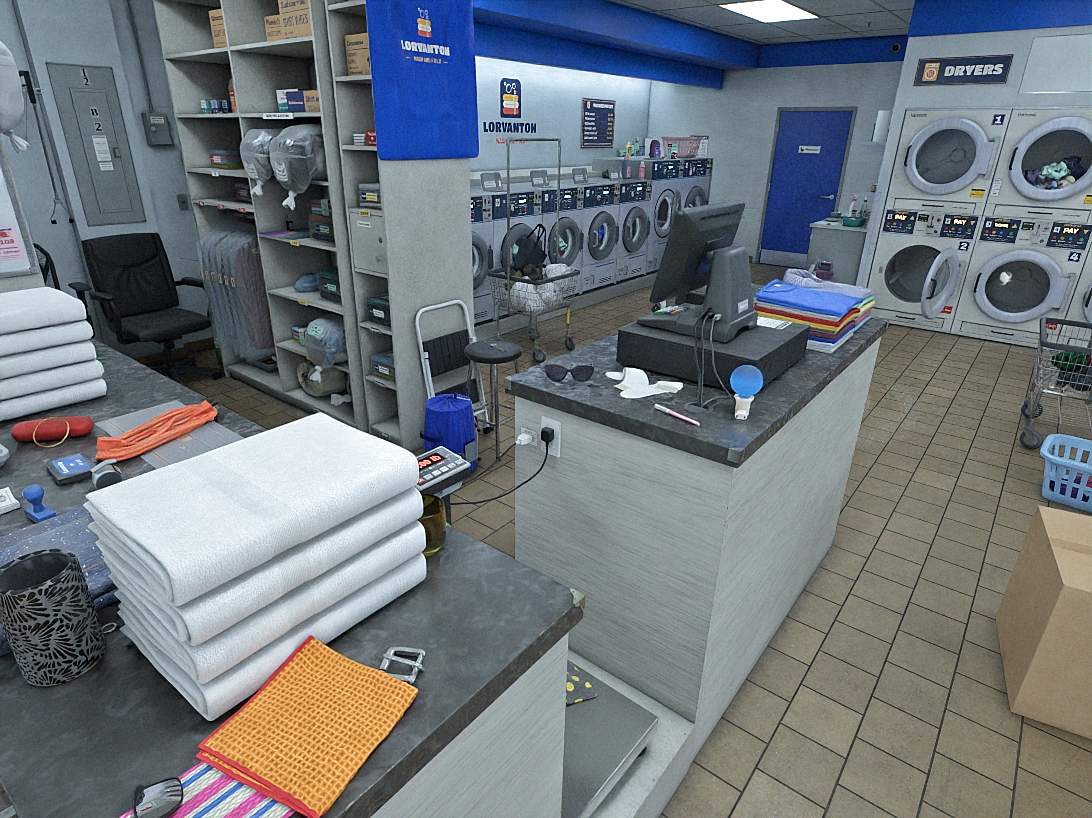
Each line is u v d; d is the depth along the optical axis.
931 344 5.809
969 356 5.503
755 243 9.293
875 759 1.923
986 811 1.779
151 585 0.741
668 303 7.093
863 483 3.457
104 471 1.216
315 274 3.996
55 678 0.814
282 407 4.299
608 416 1.659
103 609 0.948
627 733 1.627
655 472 1.630
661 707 1.859
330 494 0.827
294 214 4.016
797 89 8.346
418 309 3.484
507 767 0.971
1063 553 2.028
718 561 1.590
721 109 9.027
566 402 1.737
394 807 0.768
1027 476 3.553
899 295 6.320
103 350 2.047
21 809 0.669
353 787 0.697
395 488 0.904
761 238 9.209
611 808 1.578
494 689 0.850
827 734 2.001
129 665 0.850
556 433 1.803
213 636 0.746
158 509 0.782
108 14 4.211
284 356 4.218
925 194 5.896
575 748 1.585
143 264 4.520
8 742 0.742
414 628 0.921
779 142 8.678
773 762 1.909
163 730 0.759
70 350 1.598
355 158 3.279
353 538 0.864
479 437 3.916
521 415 1.878
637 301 7.159
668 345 1.855
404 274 3.346
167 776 0.706
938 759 1.926
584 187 6.357
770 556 2.014
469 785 0.895
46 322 1.546
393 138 3.042
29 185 4.198
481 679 0.836
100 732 0.756
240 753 0.718
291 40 3.128
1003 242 5.637
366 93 3.232
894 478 3.513
